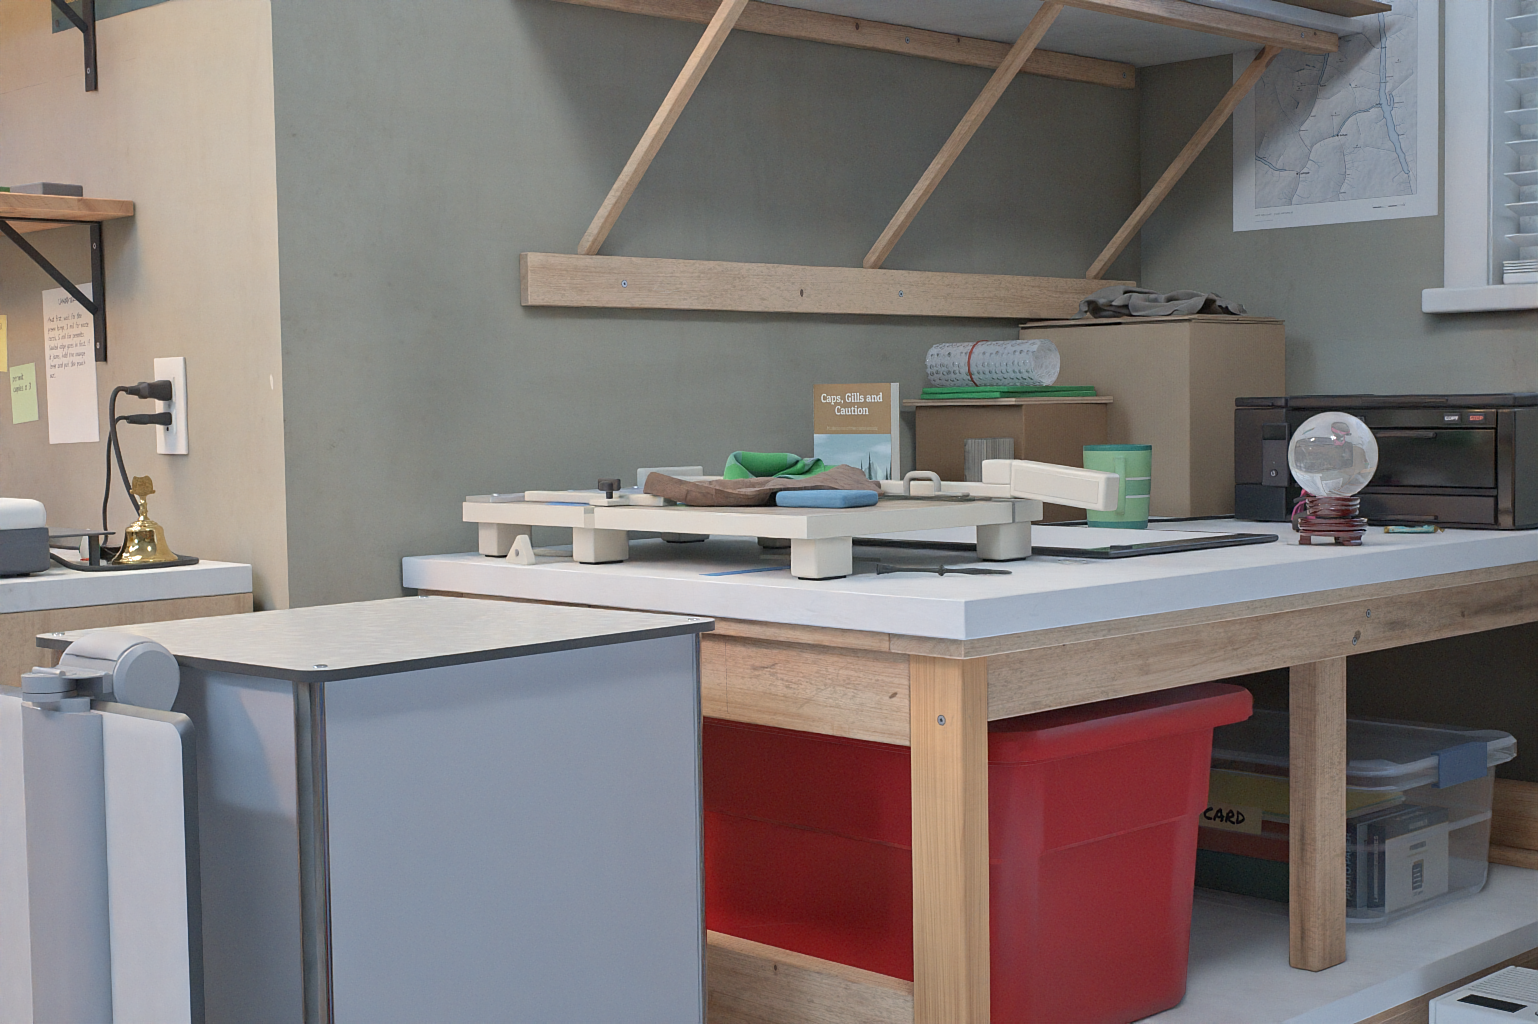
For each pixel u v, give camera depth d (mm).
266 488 2339
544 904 1779
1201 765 2202
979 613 1811
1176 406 2958
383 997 1654
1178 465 2961
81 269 2635
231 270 2369
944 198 3061
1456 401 2595
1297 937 2368
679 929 1902
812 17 2831
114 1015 1631
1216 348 2984
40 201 2439
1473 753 2600
